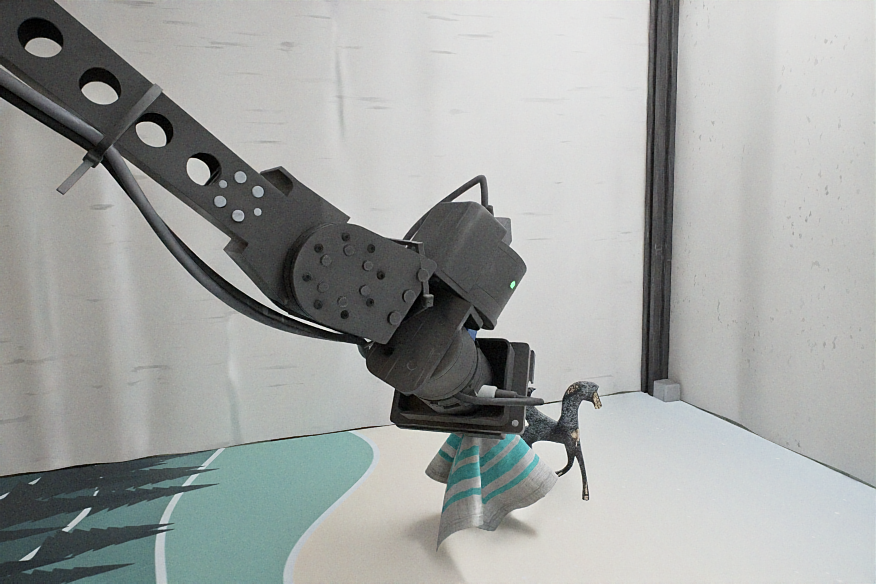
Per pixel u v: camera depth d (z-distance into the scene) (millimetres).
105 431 694
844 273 612
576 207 847
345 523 549
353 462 682
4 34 233
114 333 682
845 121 600
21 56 237
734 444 705
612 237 868
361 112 738
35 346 662
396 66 744
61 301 667
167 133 295
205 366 717
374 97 739
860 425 605
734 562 475
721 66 757
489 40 776
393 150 756
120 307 681
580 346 878
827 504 561
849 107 594
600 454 687
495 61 782
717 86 765
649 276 878
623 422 785
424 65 754
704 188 797
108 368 685
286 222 302
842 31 596
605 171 851
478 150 793
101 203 661
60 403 679
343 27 719
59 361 674
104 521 564
